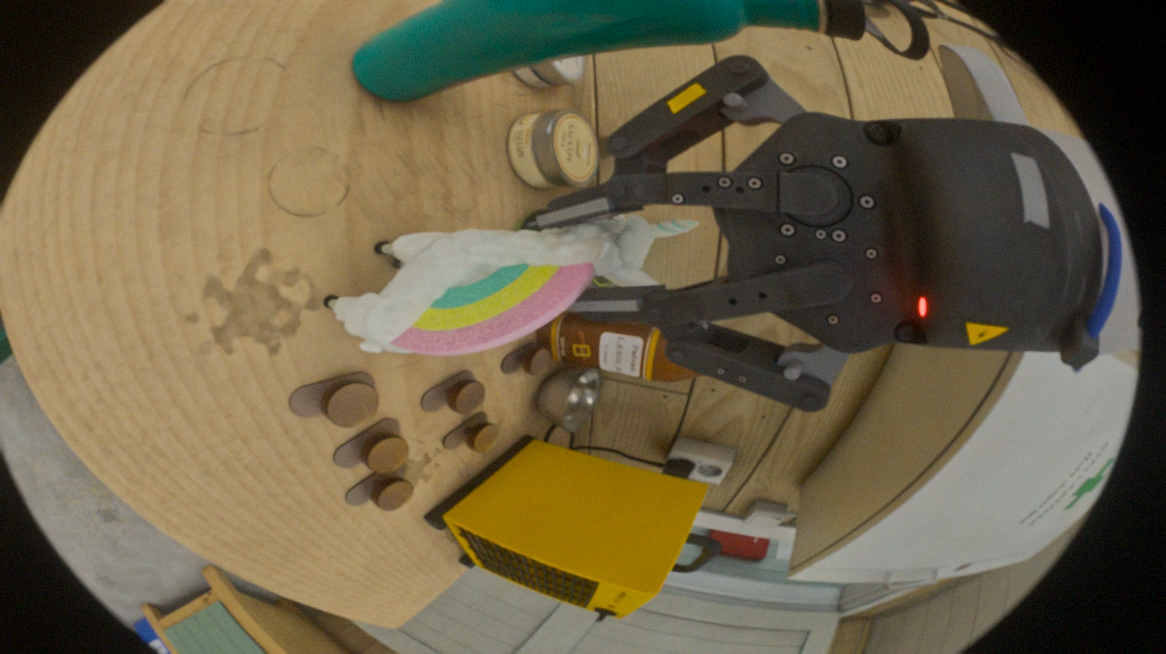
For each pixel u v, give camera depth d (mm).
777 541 1160
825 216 65
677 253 381
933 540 139
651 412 507
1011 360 92
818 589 702
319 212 155
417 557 281
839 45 145
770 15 52
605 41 91
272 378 153
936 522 137
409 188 203
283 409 161
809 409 89
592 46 97
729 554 1115
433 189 221
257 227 127
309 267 161
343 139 147
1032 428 74
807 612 580
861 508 218
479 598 858
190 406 107
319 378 182
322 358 182
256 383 144
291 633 381
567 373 431
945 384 170
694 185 80
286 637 329
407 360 244
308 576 157
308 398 174
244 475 133
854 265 66
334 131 139
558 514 290
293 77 96
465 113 214
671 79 271
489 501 305
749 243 83
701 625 668
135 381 79
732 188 74
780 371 95
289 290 154
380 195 186
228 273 120
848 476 288
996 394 101
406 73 119
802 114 55
